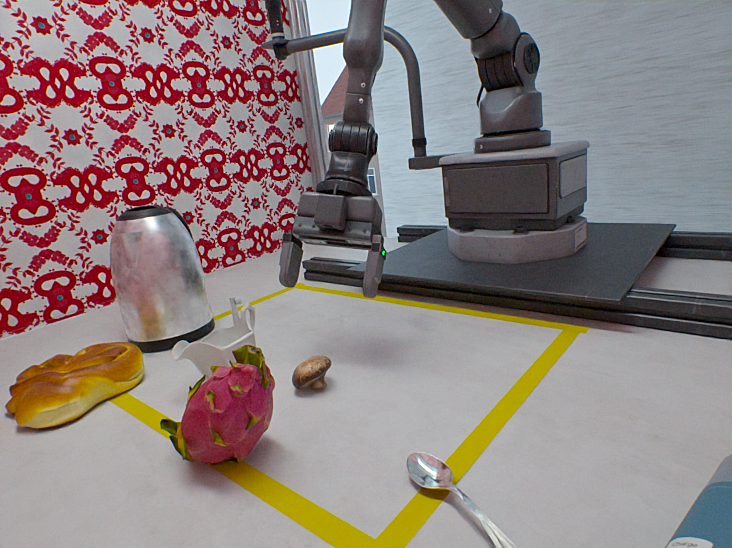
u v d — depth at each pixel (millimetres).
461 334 625
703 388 443
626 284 601
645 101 1277
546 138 761
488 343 589
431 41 1620
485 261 776
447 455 394
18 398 537
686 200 1280
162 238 671
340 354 609
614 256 723
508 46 717
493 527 303
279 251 1293
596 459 368
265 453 426
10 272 837
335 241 560
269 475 396
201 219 1115
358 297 825
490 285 660
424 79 1677
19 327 854
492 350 569
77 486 412
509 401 459
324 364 518
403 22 1667
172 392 562
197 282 714
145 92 992
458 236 804
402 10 1657
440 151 1716
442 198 1766
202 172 1107
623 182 1365
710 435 380
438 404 470
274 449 430
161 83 1016
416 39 1654
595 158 1395
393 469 385
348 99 567
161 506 375
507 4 1431
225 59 1129
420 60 1666
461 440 411
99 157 933
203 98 1094
